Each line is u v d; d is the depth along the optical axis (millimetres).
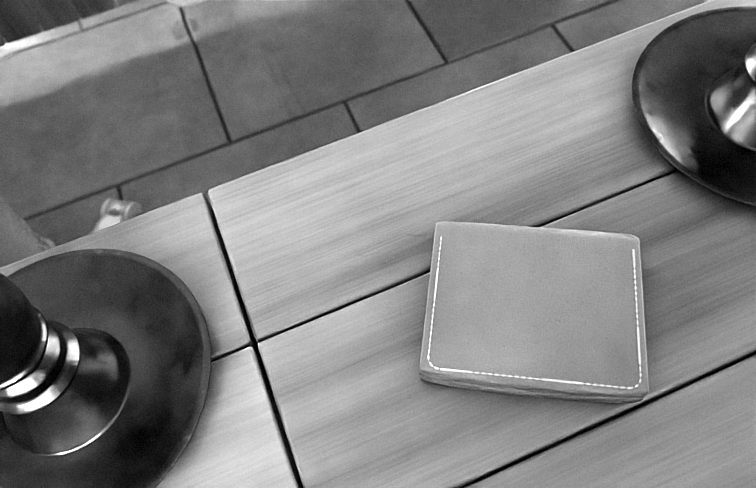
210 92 1787
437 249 367
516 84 445
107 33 1936
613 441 324
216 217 412
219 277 390
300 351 362
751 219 379
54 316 384
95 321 380
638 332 332
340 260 388
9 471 341
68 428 336
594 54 453
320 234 399
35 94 1834
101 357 350
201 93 1782
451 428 334
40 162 1708
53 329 325
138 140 1717
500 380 327
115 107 1783
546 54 1745
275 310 376
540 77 446
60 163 1700
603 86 438
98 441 345
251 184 422
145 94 1798
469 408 338
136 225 414
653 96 422
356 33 1846
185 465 336
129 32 1930
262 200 415
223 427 344
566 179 403
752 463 314
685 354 343
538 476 319
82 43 1923
